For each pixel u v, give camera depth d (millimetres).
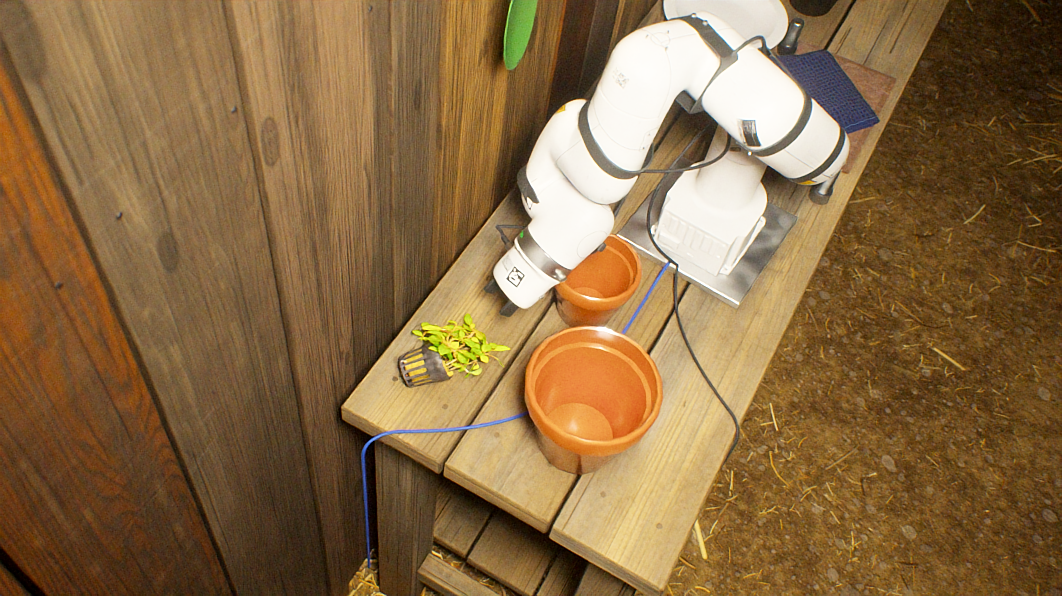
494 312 1310
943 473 2111
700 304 1354
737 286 1361
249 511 1185
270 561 1348
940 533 2030
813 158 1077
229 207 813
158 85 662
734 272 1375
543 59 1401
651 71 967
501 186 1508
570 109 1084
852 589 1940
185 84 687
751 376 1294
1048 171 2680
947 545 2017
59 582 862
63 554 845
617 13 1634
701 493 1189
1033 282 2448
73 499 816
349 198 1011
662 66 969
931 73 2869
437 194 1231
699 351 1309
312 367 1113
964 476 2113
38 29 553
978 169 2659
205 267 823
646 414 1116
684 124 1558
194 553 1096
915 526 2033
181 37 660
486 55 1175
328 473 1355
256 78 739
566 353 1161
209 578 1173
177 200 742
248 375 999
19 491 744
